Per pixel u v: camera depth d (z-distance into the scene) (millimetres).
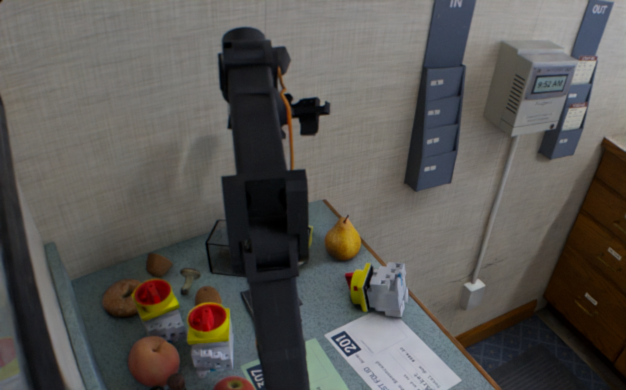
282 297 567
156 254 902
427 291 1752
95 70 664
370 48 964
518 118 1229
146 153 825
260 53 567
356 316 974
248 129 516
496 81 1219
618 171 1776
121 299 854
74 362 660
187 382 810
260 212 532
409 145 1231
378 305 966
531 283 2209
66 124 691
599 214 1921
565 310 2270
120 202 855
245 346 879
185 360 835
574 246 2083
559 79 1207
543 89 1201
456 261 1733
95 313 852
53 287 742
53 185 743
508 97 1213
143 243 950
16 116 626
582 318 2210
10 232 319
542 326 2395
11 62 569
